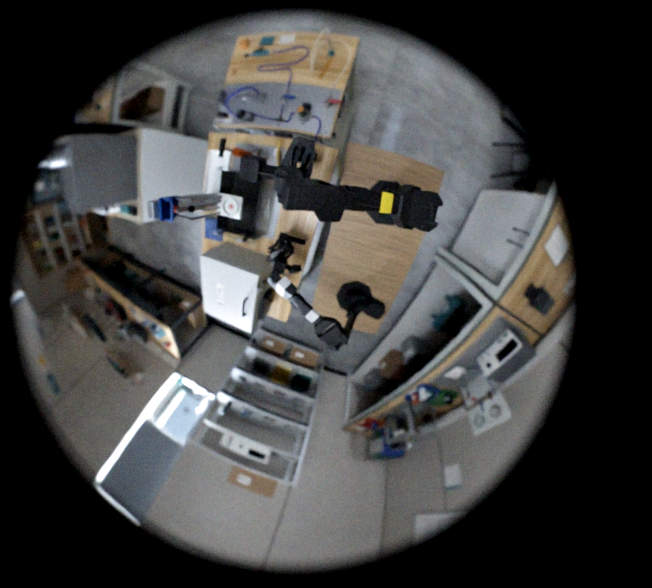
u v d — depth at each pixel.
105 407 1.134
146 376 1.650
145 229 2.161
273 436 1.580
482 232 0.842
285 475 1.251
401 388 1.167
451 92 0.583
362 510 0.971
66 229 1.592
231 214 0.643
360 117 0.962
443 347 1.554
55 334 1.334
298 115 0.516
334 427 1.788
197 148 1.095
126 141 0.571
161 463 1.030
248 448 1.147
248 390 1.892
